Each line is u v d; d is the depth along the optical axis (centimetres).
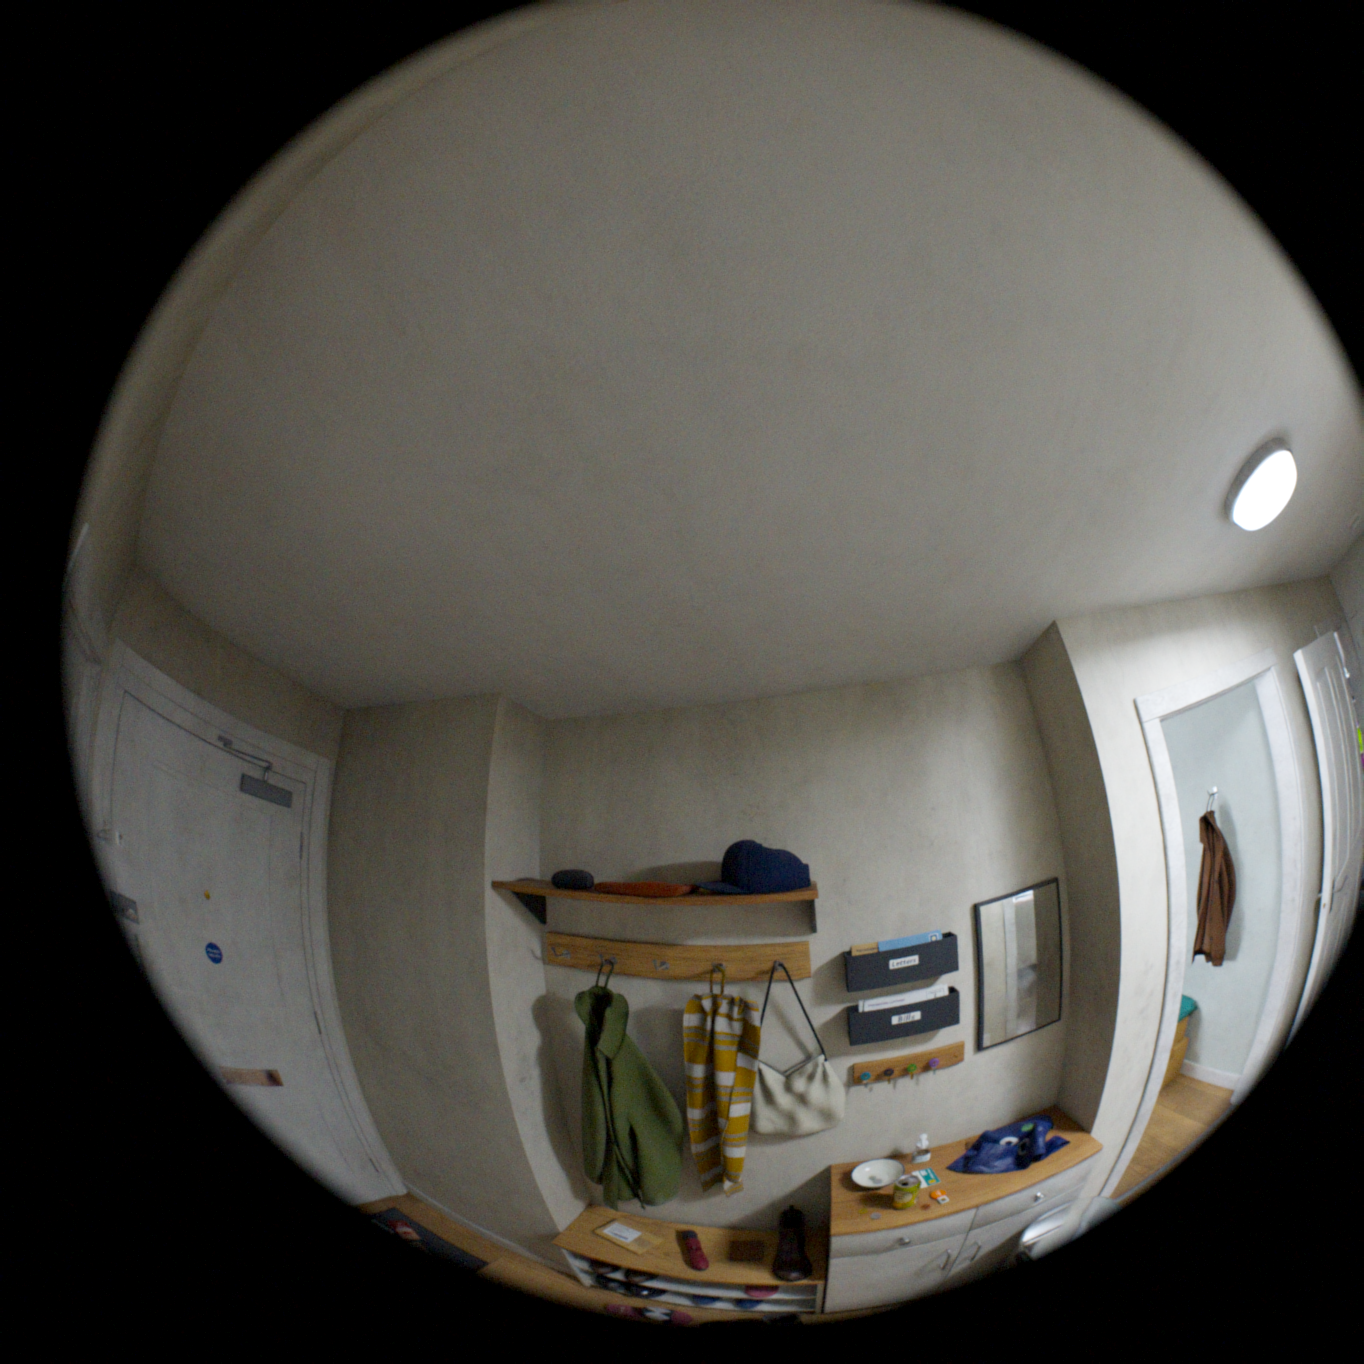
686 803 108.1
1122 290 19.1
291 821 77.3
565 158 14.1
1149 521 52.4
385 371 26.9
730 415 40.9
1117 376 29.6
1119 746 69.5
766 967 83.7
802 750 109.6
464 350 28.5
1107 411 34.8
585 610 72.9
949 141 11.9
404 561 54.1
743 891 77.7
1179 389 26.8
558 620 75.0
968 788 96.4
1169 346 22.1
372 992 64.8
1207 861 78.7
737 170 17.5
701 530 57.2
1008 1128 38.3
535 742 117.9
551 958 90.0
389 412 31.5
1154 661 75.1
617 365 34.1
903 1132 52.0
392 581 57.9
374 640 74.4
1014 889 81.4
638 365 34.4
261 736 72.1
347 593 58.1
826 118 12.3
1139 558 63.1
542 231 20.1
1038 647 96.4
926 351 33.1
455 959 71.4
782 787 106.1
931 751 102.9
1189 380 24.7
